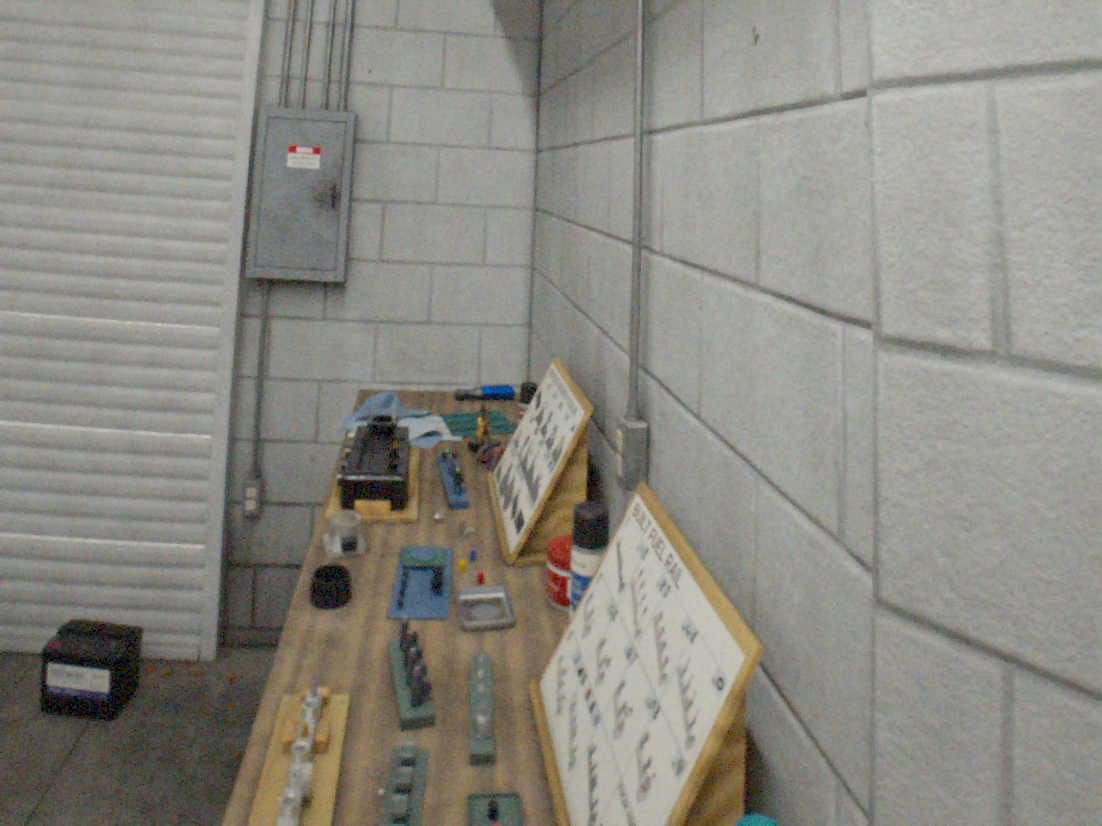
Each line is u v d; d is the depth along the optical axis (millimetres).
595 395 1711
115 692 1992
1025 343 524
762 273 905
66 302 2478
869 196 691
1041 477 498
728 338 991
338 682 1031
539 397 1848
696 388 1090
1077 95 523
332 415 2612
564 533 1474
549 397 1775
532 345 2730
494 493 1709
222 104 2720
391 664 1062
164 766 1835
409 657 1022
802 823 680
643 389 1349
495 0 3009
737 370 954
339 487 1660
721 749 703
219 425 2463
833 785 639
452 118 2890
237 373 2581
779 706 754
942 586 537
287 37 2797
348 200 2667
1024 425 514
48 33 2649
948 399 561
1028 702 474
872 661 570
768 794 753
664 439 1212
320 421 2601
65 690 1979
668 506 1164
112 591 2308
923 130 615
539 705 982
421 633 1173
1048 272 519
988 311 549
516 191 2881
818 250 777
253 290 2645
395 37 2909
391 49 2898
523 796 840
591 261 1854
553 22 2726
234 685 2205
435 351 2718
